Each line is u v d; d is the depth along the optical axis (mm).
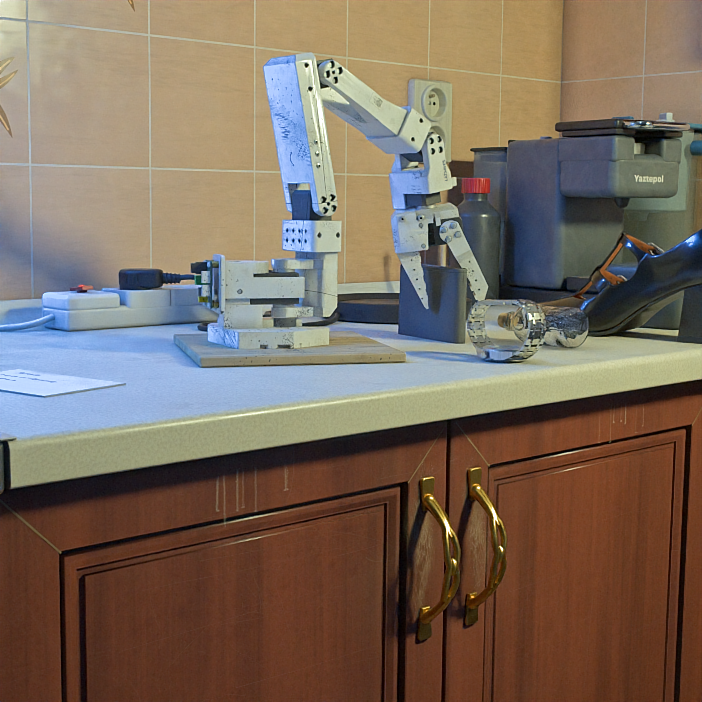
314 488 906
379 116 1133
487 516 1047
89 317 1292
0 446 706
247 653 887
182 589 843
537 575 1104
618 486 1174
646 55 1809
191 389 902
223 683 875
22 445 715
